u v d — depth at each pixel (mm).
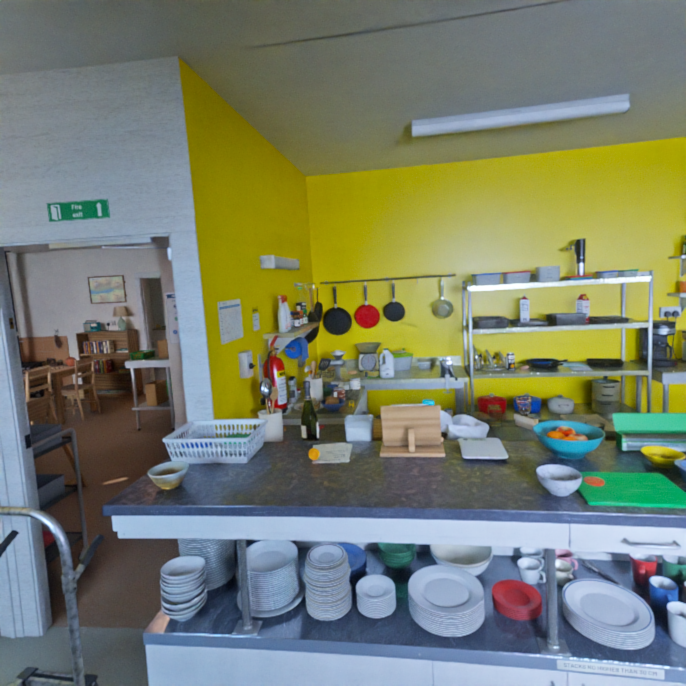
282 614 1776
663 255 3996
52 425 2957
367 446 2042
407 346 4394
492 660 1559
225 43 1941
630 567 1952
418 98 2632
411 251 4283
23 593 2463
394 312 4262
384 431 1963
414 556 1990
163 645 1732
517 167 4071
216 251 2312
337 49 2035
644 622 1566
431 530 1496
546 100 2804
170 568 1831
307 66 2174
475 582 1744
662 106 3081
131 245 7732
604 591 1727
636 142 3922
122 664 2254
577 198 4035
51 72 2114
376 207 4280
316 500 1565
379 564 2043
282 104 2602
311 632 1679
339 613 1718
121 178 2128
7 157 2192
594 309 4122
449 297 4284
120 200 2141
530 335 4224
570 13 1889
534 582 1868
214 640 1700
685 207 3931
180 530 1624
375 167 4148
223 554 1941
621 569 1941
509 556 2054
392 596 1733
